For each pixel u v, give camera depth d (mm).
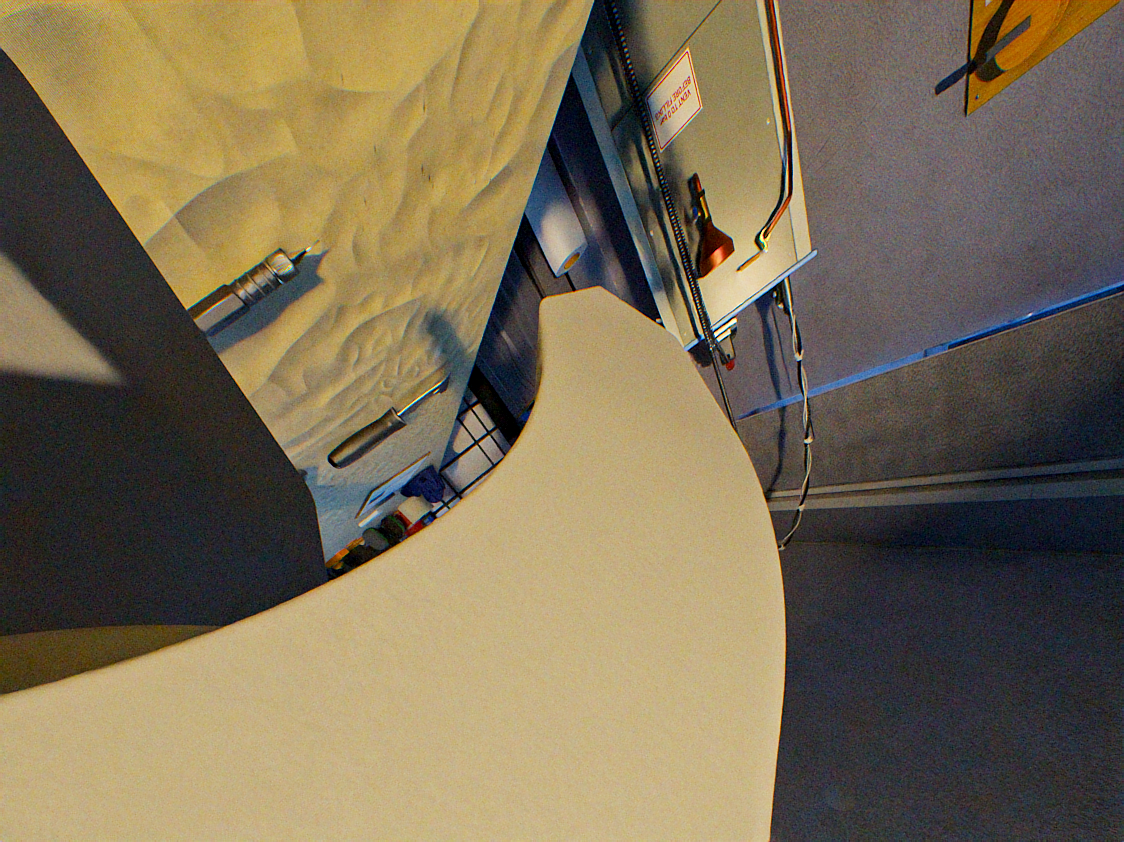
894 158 1009
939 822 999
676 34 777
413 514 1854
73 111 101
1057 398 1079
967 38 821
